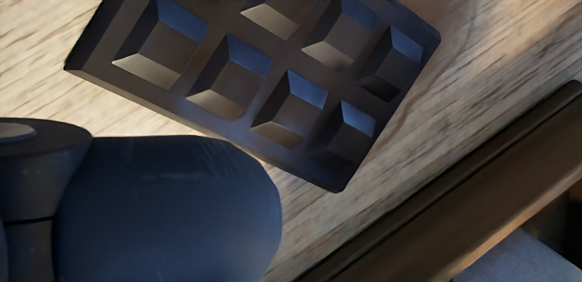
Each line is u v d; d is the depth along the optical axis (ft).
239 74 1.128
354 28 1.206
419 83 1.373
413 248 1.415
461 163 1.505
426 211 1.455
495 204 1.451
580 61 1.588
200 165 0.417
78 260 0.403
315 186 1.339
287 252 1.365
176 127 1.148
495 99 1.496
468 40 1.396
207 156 0.422
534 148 1.510
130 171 0.412
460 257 1.400
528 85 1.531
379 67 1.264
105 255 0.405
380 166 1.403
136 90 1.070
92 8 1.012
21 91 1.006
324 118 1.266
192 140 0.428
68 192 0.404
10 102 1.004
